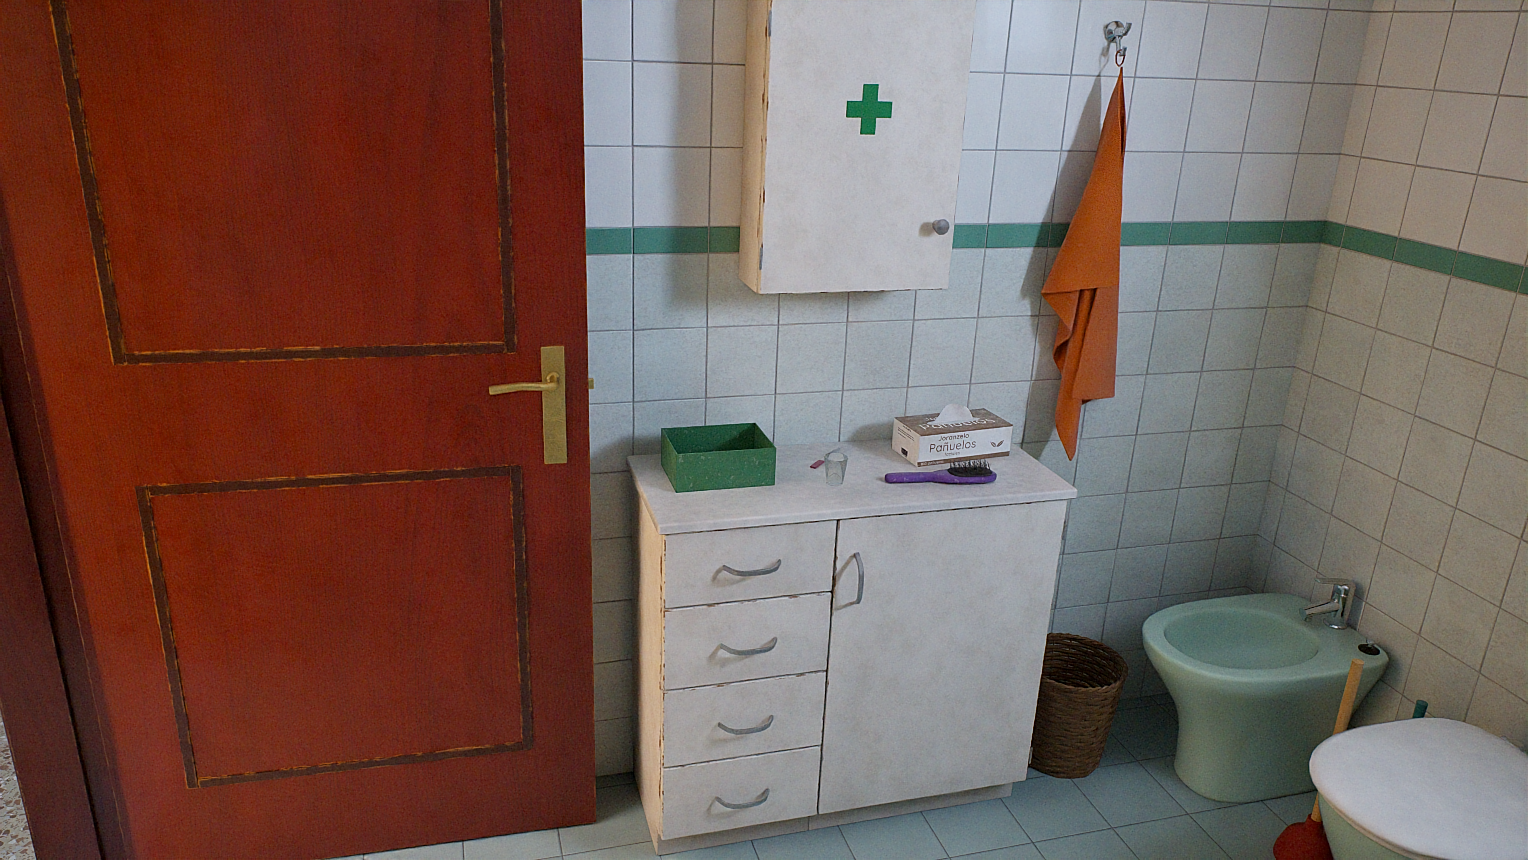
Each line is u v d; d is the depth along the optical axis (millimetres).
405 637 2135
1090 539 2718
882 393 2412
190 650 2038
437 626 2143
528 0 1793
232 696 2090
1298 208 2547
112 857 2202
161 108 1719
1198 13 2306
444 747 2241
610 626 2425
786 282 2099
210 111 1737
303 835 2233
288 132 1775
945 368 2434
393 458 2005
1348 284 2528
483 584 2136
